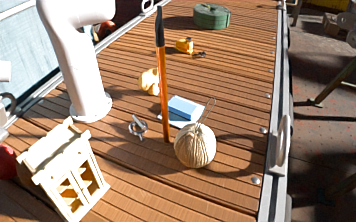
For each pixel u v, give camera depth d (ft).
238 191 1.405
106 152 1.639
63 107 2.032
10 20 2.231
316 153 4.089
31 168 0.957
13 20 2.266
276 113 1.950
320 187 3.539
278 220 1.245
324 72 6.318
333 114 4.920
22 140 1.708
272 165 1.511
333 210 3.215
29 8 2.421
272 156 1.569
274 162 1.529
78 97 1.760
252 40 3.107
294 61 6.763
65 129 1.166
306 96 5.430
